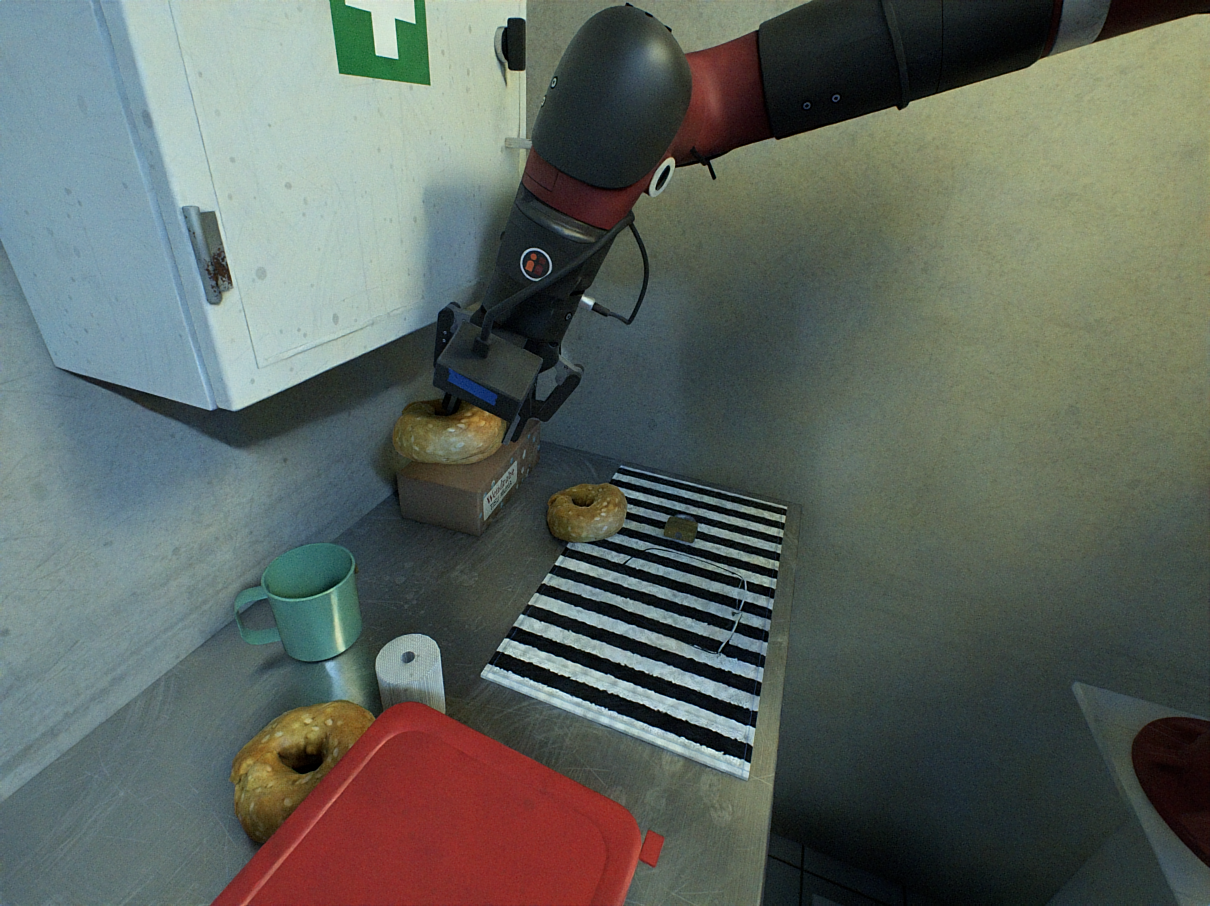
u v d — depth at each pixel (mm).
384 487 791
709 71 466
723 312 793
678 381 863
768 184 704
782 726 1101
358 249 418
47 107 295
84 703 474
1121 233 606
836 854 1209
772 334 782
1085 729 875
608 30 354
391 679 456
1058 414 702
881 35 404
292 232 362
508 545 722
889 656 944
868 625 932
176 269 319
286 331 375
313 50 347
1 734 423
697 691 546
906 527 835
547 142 385
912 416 764
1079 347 664
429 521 745
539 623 608
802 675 1028
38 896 381
